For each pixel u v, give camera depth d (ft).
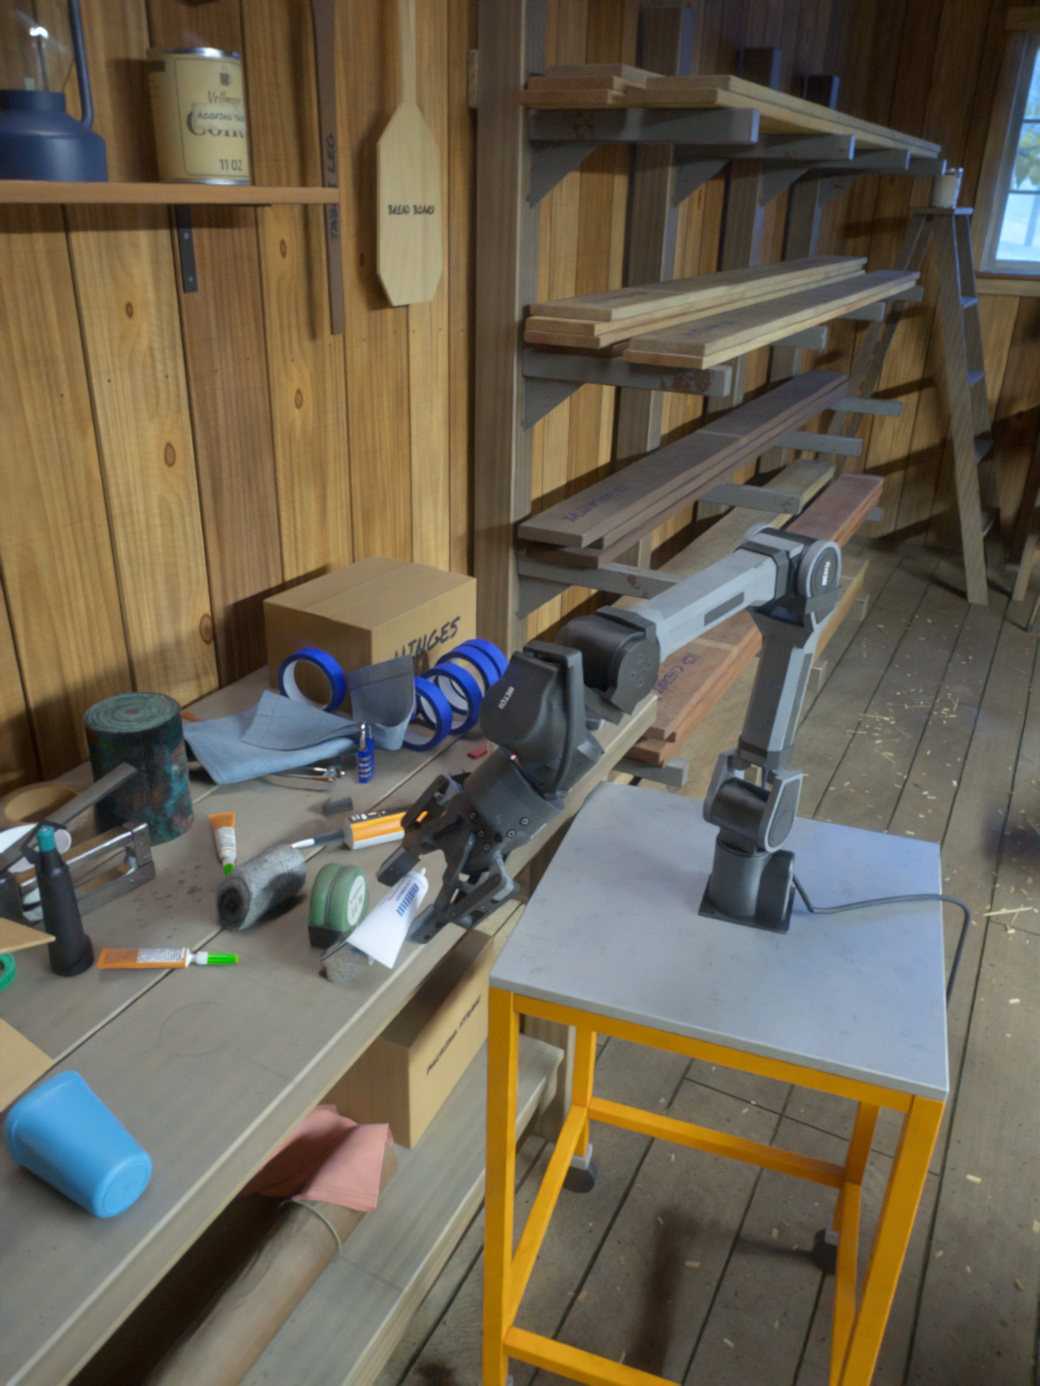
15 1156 2.588
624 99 5.691
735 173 10.198
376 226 5.588
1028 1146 6.205
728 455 9.137
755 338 6.821
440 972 5.358
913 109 14.764
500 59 5.900
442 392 6.536
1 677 4.110
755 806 3.705
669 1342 5.094
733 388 10.975
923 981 3.611
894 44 14.583
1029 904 8.348
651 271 8.434
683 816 4.530
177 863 3.842
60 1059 2.986
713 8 9.094
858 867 4.216
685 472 8.188
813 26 11.825
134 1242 2.469
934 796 9.823
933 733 10.983
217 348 4.754
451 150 6.052
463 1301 5.257
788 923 3.854
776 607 3.578
